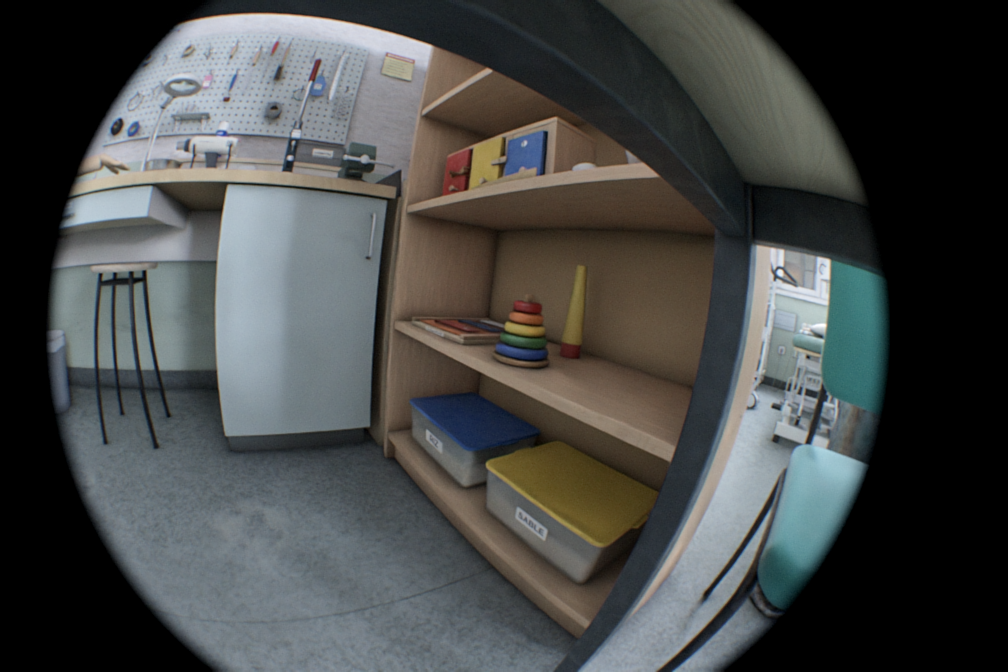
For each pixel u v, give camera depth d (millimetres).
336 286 971
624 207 554
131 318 683
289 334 917
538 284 1019
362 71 1375
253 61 1014
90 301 830
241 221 771
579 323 778
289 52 1128
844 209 96
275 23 1018
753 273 179
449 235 1074
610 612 234
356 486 912
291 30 1091
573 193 536
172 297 1148
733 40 51
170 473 674
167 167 607
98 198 445
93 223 567
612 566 550
